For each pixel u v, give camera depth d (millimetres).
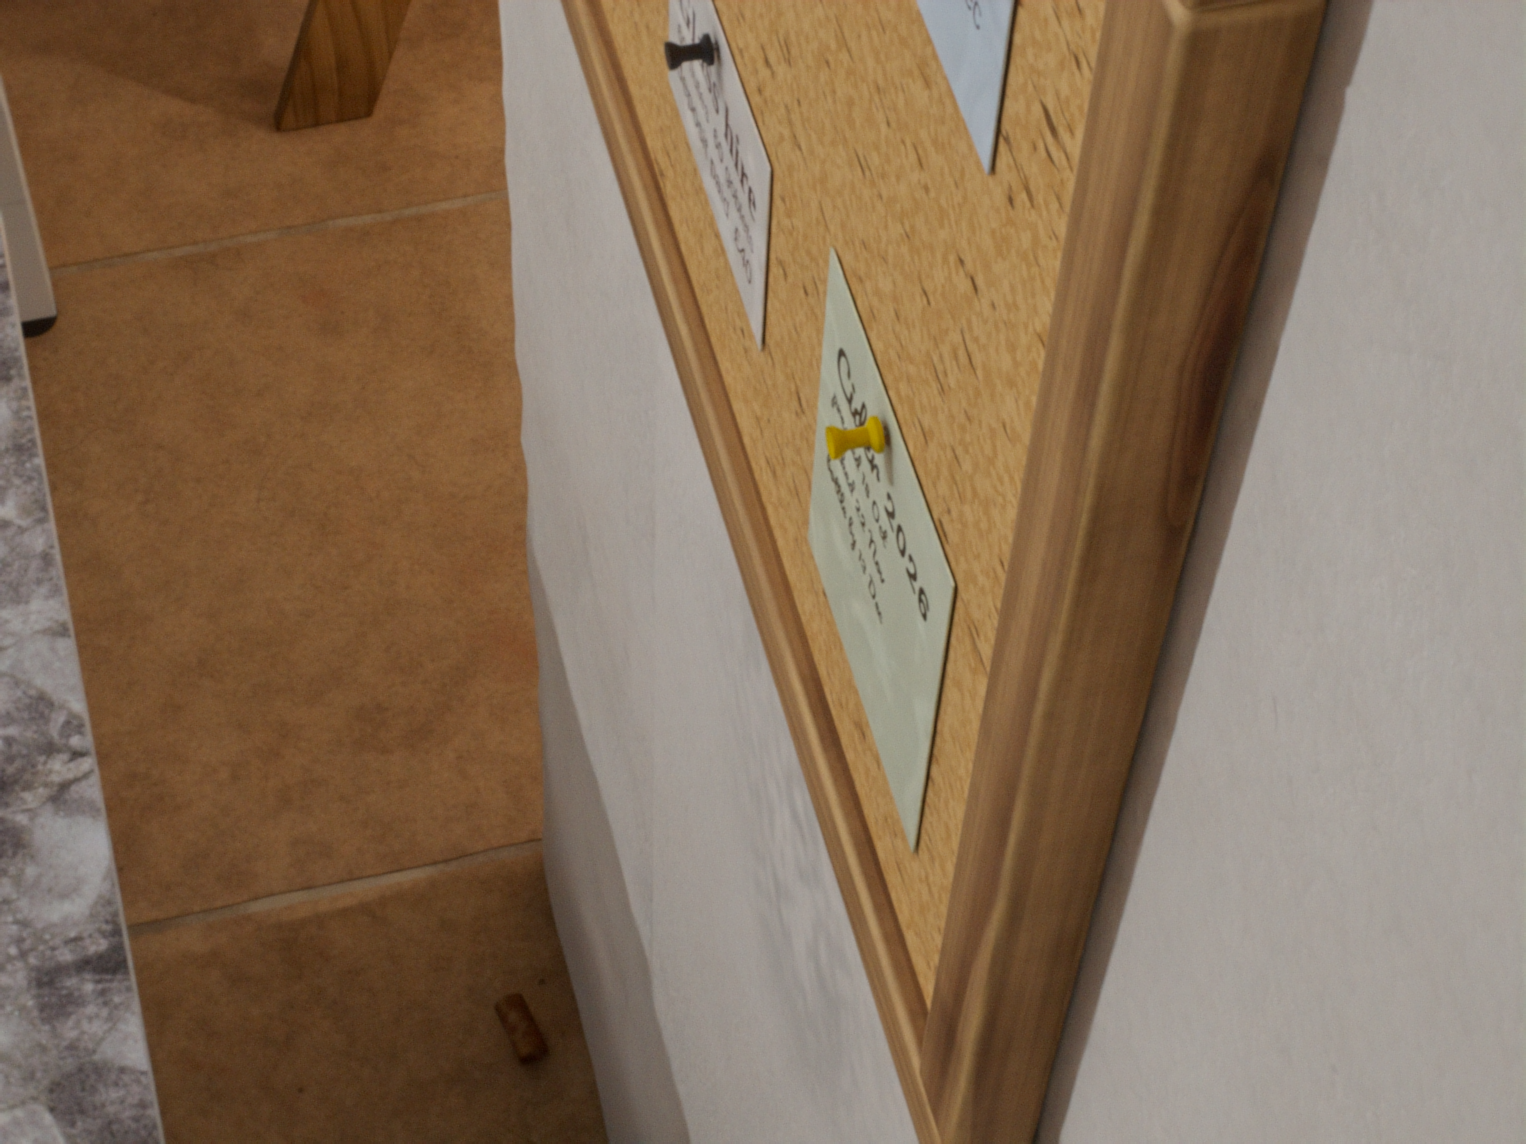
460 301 2411
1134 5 453
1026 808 621
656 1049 1609
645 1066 1729
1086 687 586
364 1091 2027
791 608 862
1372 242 447
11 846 1275
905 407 685
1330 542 488
